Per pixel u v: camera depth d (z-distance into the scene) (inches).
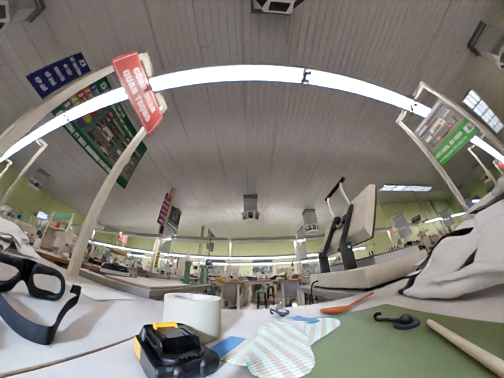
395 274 18.97
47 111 8.73
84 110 32.82
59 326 2.86
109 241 542.98
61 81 46.40
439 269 7.89
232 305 136.22
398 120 42.18
